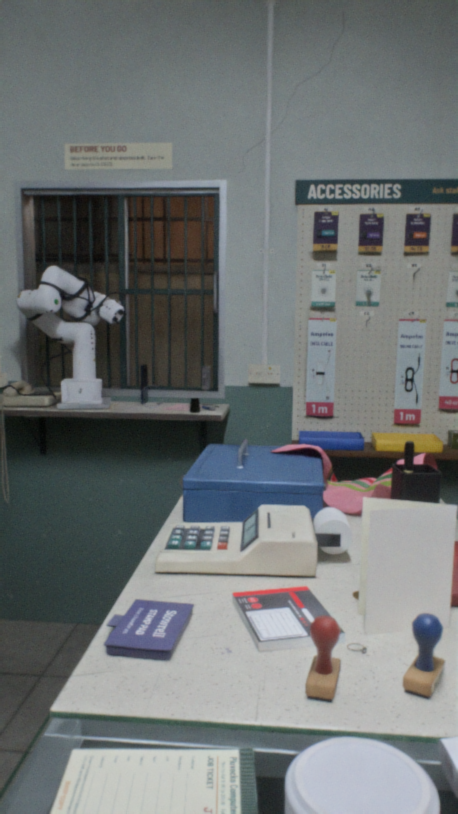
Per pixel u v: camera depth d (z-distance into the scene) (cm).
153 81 237.0
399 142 232.5
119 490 262.5
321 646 63.2
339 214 236.3
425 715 60.7
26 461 264.2
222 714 60.5
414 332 237.4
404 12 225.8
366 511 78.3
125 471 261.0
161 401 255.2
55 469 263.6
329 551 95.9
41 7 236.6
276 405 251.2
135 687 64.6
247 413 252.8
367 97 231.2
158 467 259.5
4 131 244.6
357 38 228.5
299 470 119.1
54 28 237.3
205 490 112.5
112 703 62.0
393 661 70.0
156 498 261.5
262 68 232.9
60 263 257.1
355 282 239.5
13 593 273.9
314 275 237.4
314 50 230.4
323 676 63.7
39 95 241.4
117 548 266.4
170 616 76.4
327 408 245.1
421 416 244.8
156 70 236.3
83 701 62.2
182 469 258.7
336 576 92.2
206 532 100.3
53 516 266.8
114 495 263.0
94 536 266.5
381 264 237.6
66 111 241.4
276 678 66.5
